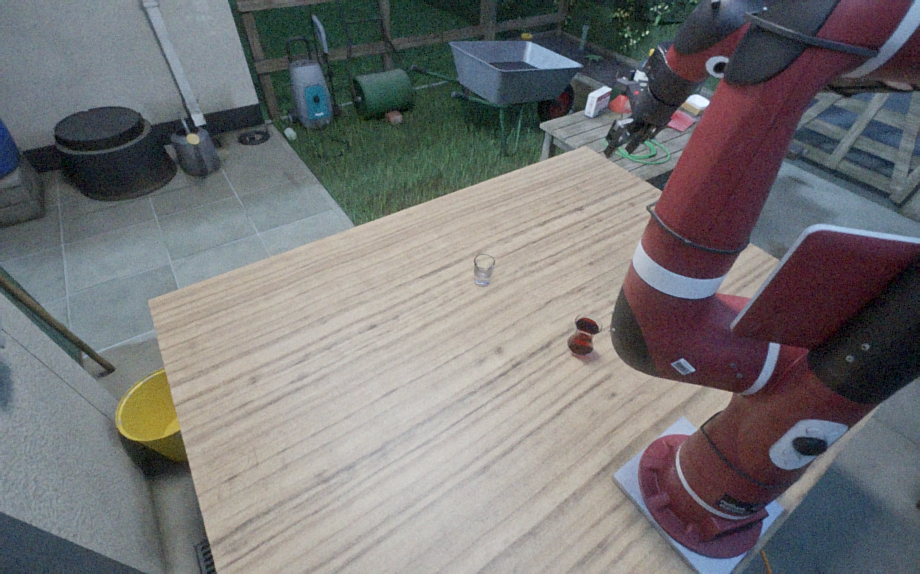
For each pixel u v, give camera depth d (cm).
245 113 329.1
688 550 70.5
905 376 42.1
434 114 364.4
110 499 121.6
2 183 229.7
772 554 144.2
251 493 75.3
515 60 330.8
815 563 142.8
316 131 329.9
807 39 32.5
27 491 91.1
